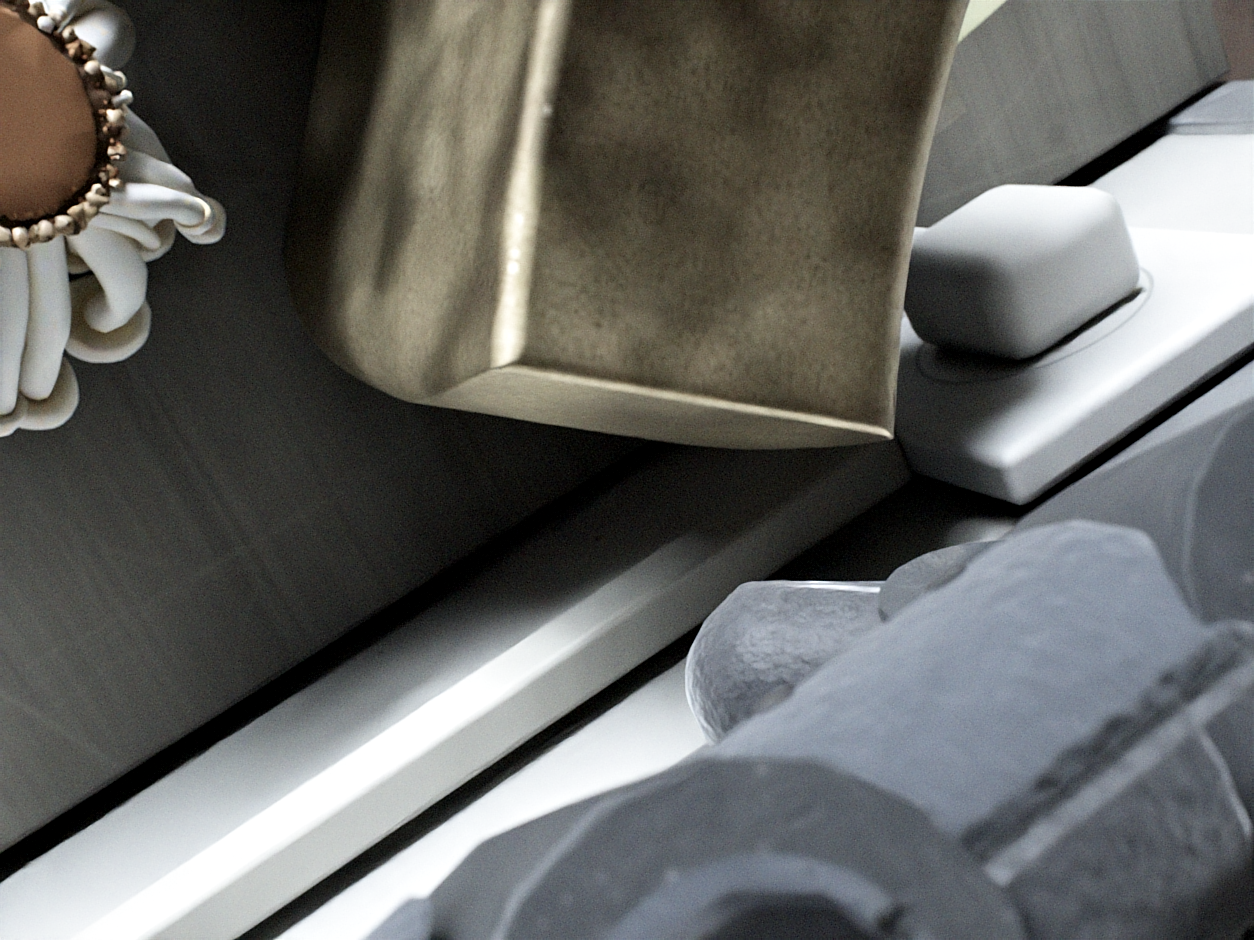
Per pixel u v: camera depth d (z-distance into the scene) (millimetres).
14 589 369
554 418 300
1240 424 74
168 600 383
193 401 378
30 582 370
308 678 406
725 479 402
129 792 394
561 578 393
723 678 124
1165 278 352
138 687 384
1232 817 69
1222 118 458
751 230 274
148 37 360
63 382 330
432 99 297
